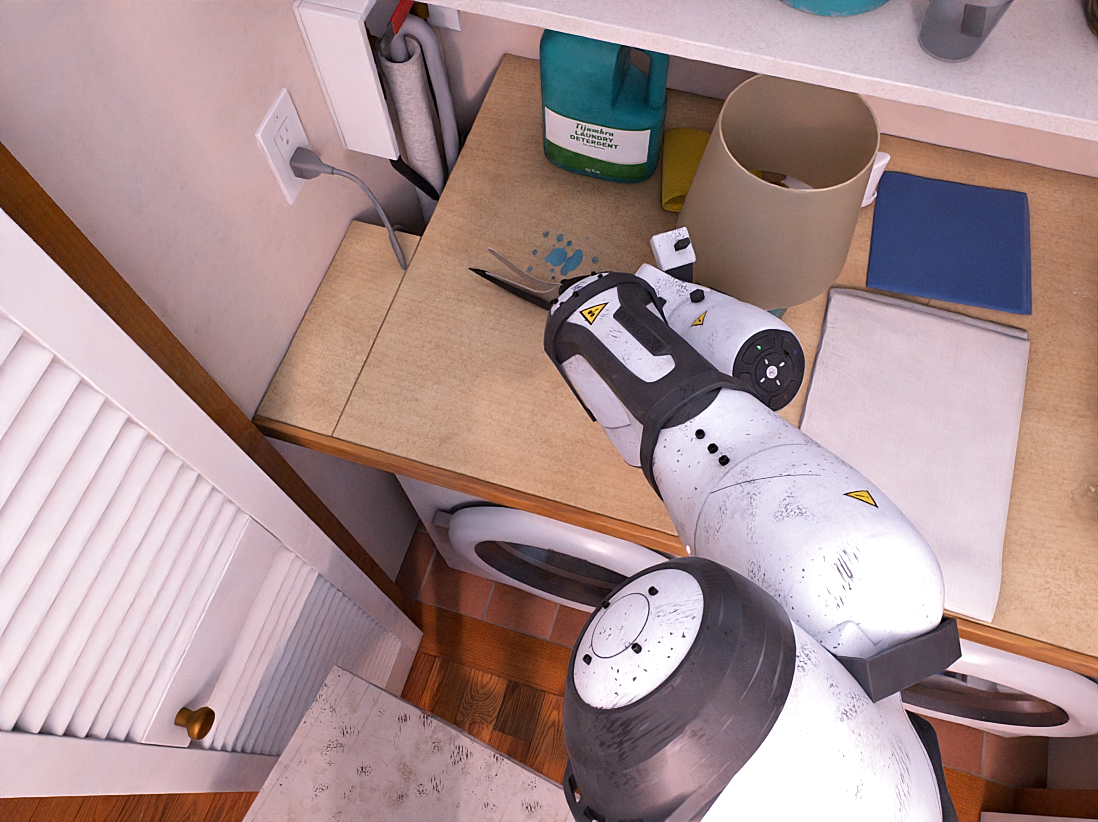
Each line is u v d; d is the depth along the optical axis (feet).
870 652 1.256
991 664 3.635
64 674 2.073
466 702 5.654
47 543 1.887
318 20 2.863
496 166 3.839
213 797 5.431
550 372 3.387
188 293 2.708
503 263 3.613
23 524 1.799
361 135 3.357
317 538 3.429
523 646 5.804
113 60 2.145
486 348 3.437
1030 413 3.286
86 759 2.253
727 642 1.019
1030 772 5.439
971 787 5.404
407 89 3.538
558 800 2.633
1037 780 5.419
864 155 2.661
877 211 3.692
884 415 3.254
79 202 2.158
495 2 2.429
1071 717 3.917
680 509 1.634
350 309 3.524
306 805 2.637
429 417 3.309
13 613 1.843
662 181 3.755
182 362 2.553
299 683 3.736
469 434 3.276
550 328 2.214
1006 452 3.165
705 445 1.629
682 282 2.548
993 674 3.644
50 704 2.053
